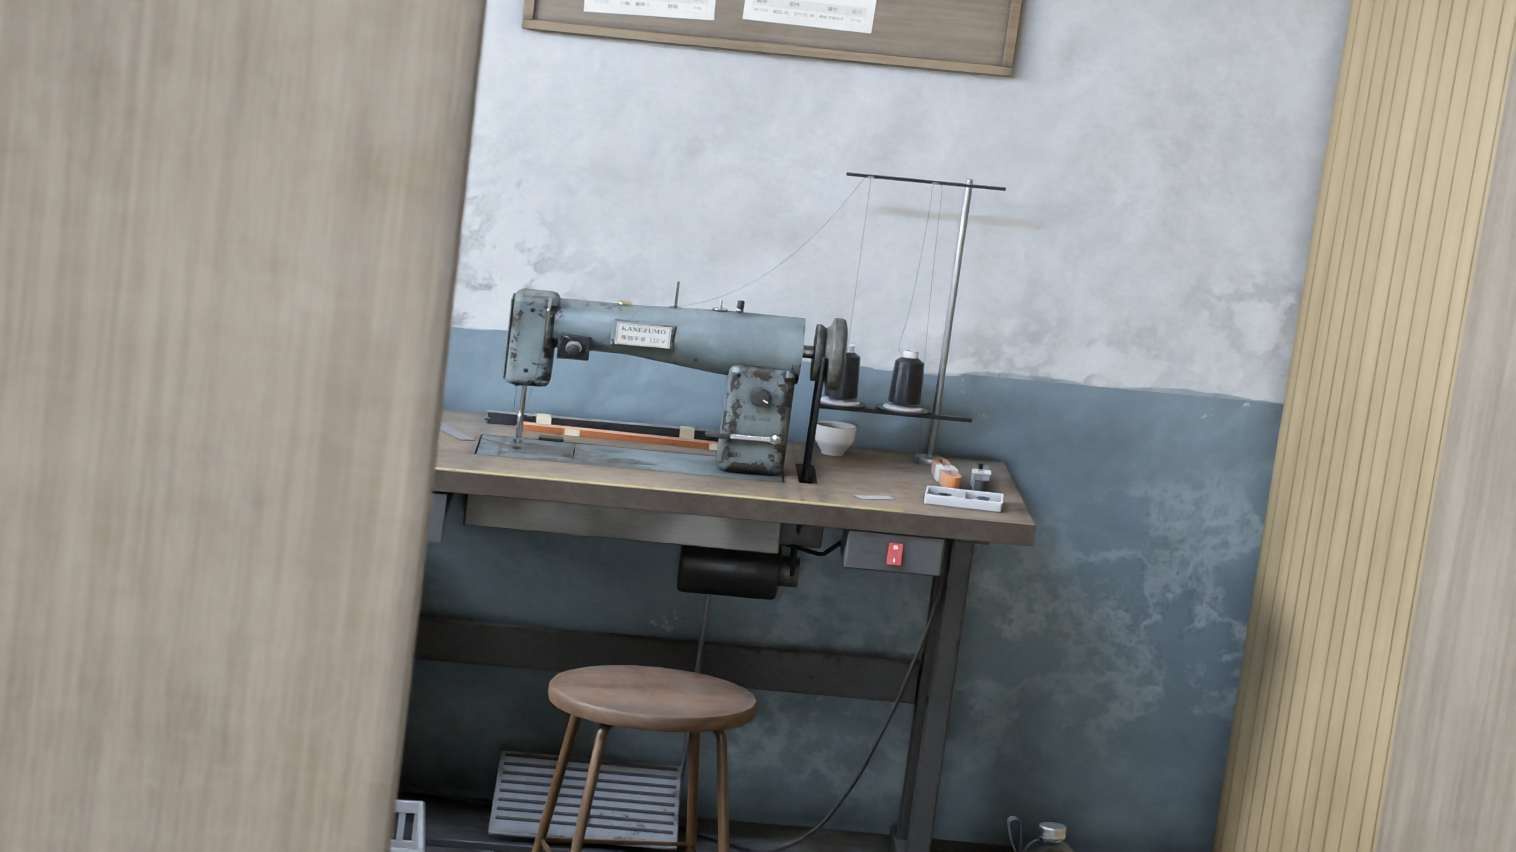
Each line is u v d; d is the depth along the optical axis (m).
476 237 6.017
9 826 2.159
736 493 5.574
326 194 2.084
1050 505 6.134
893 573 6.153
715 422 6.091
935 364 6.079
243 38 2.065
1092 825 6.254
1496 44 4.914
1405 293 5.272
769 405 5.716
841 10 5.939
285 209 2.086
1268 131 6.009
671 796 5.958
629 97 5.974
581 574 6.141
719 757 5.190
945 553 6.004
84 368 2.102
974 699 6.203
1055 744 6.222
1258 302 6.069
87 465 2.114
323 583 2.132
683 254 6.030
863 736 6.212
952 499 5.639
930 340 6.070
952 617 5.831
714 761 6.216
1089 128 6.001
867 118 5.990
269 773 2.156
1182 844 6.265
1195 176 6.022
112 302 2.095
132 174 2.080
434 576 6.136
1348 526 5.464
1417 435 5.079
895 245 6.035
